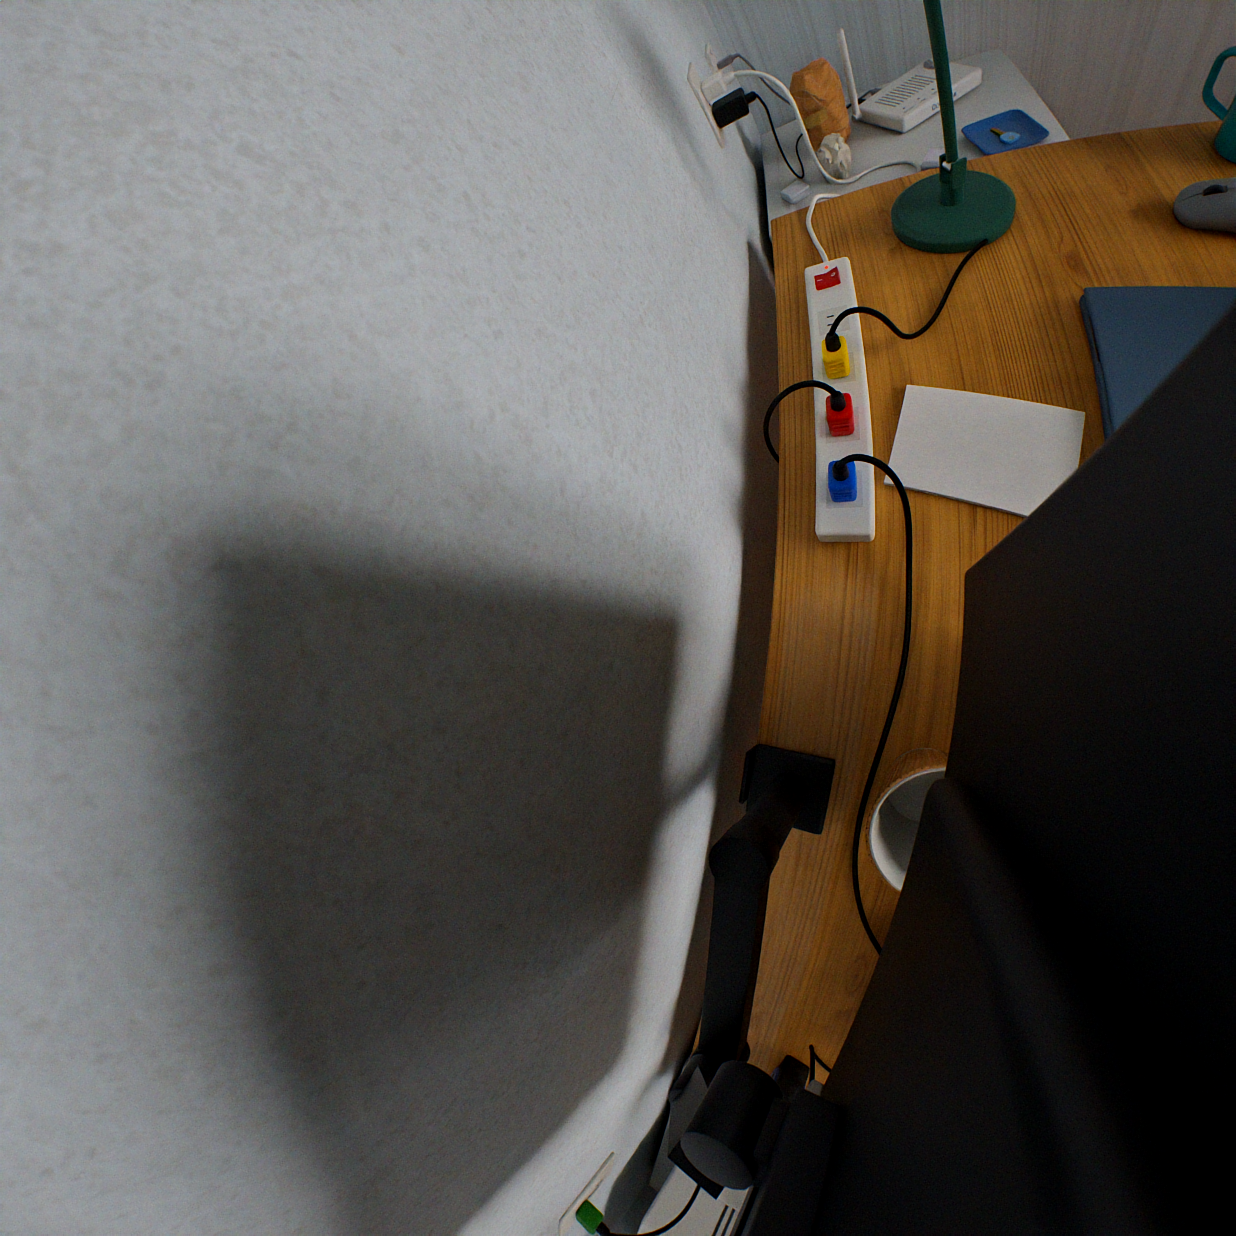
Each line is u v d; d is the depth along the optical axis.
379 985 0.106
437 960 0.130
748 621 0.449
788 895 0.322
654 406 0.250
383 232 0.092
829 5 0.271
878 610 0.309
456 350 0.128
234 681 0.079
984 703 0.117
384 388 0.108
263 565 0.085
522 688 0.173
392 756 0.121
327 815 0.100
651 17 0.194
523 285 0.148
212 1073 0.050
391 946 0.113
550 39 0.118
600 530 0.213
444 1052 0.125
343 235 0.082
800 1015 0.286
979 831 0.075
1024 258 0.213
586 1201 0.222
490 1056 0.148
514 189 0.131
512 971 0.166
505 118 0.115
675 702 0.303
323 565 0.100
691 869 0.370
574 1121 0.215
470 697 0.150
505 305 0.142
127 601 0.056
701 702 0.347
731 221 0.381
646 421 0.243
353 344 0.096
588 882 0.221
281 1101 0.063
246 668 0.082
